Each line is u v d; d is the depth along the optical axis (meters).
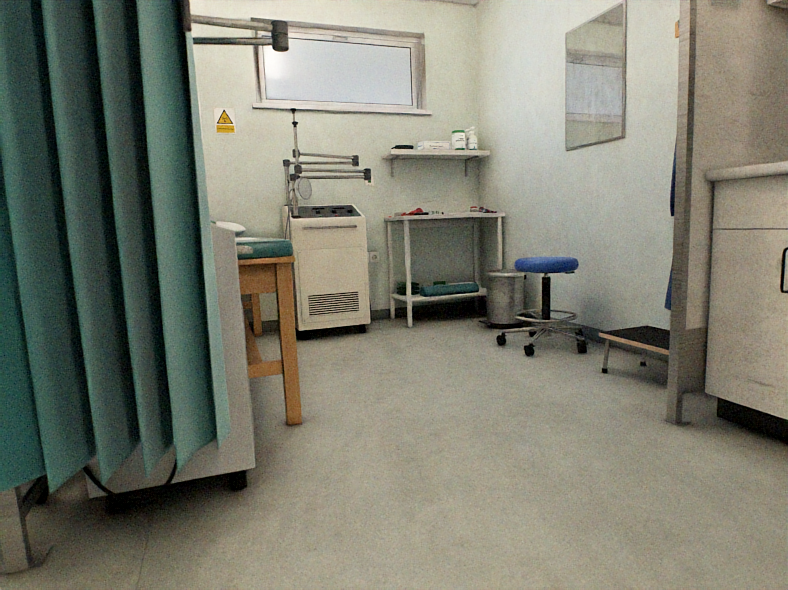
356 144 3.743
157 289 1.129
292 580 1.042
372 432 1.789
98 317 1.019
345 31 3.702
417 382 2.339
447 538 1.164
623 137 2.627
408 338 3.259
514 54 3.498
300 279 3.250
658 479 1.382
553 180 3.221
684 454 1.519
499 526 1.201
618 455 1.534
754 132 1.704
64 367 1.029
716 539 1.111
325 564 1.089
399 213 3.730
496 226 3.928
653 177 2.483
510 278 3.357
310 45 3.647
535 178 3.399
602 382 2.226
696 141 1.618
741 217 1.576
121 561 1.120
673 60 2.313
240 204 3.515
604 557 1.072
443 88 3.923
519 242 3.648
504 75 3.638
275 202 3.595
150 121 0.952
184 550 1.154
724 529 1.145
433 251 4.061
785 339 1.480
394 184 3.881
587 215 2.954
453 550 1.120
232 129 3.433
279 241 1.740
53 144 1.030
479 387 2.231
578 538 1.141
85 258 0.977
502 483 1.401
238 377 1.354
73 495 1.419
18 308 0.997
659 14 2.359
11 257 0.984
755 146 1.713
